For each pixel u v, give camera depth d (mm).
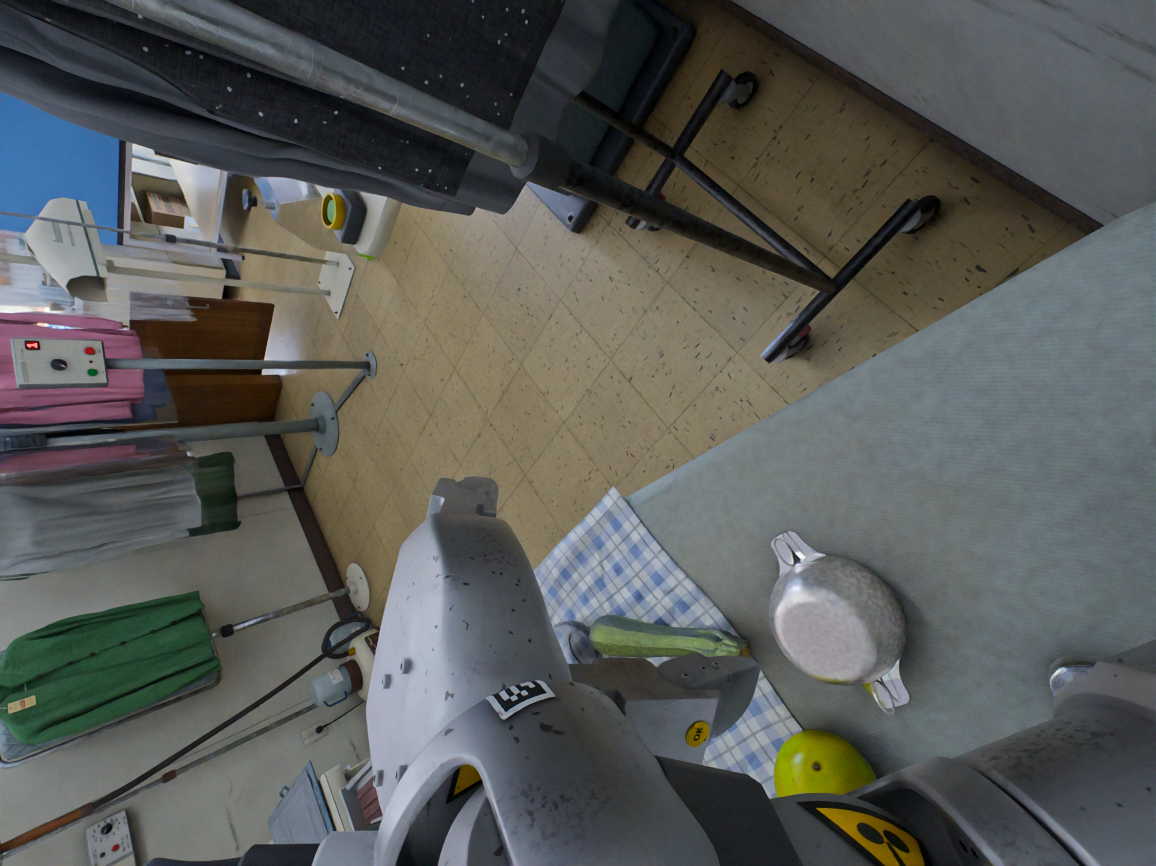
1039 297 290
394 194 745
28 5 372
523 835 76
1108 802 76
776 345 1133
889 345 1109
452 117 329
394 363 2512
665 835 77
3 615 2275
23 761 1913
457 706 110
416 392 2403
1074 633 294
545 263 1767
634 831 76
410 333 2388
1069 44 471
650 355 1519
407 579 149
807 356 1224
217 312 3076
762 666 424
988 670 322
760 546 415
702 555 451
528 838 75
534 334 1838
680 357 1453
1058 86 547
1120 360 271
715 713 153
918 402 333
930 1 572
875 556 359
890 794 107
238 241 3868
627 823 77
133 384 2420
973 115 781
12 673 1959
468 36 526
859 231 1126
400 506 2612
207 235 3618
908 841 91
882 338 1117
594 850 73
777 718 418
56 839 1932
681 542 464
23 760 1914
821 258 1182
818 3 811
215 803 2224
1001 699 319
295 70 264
